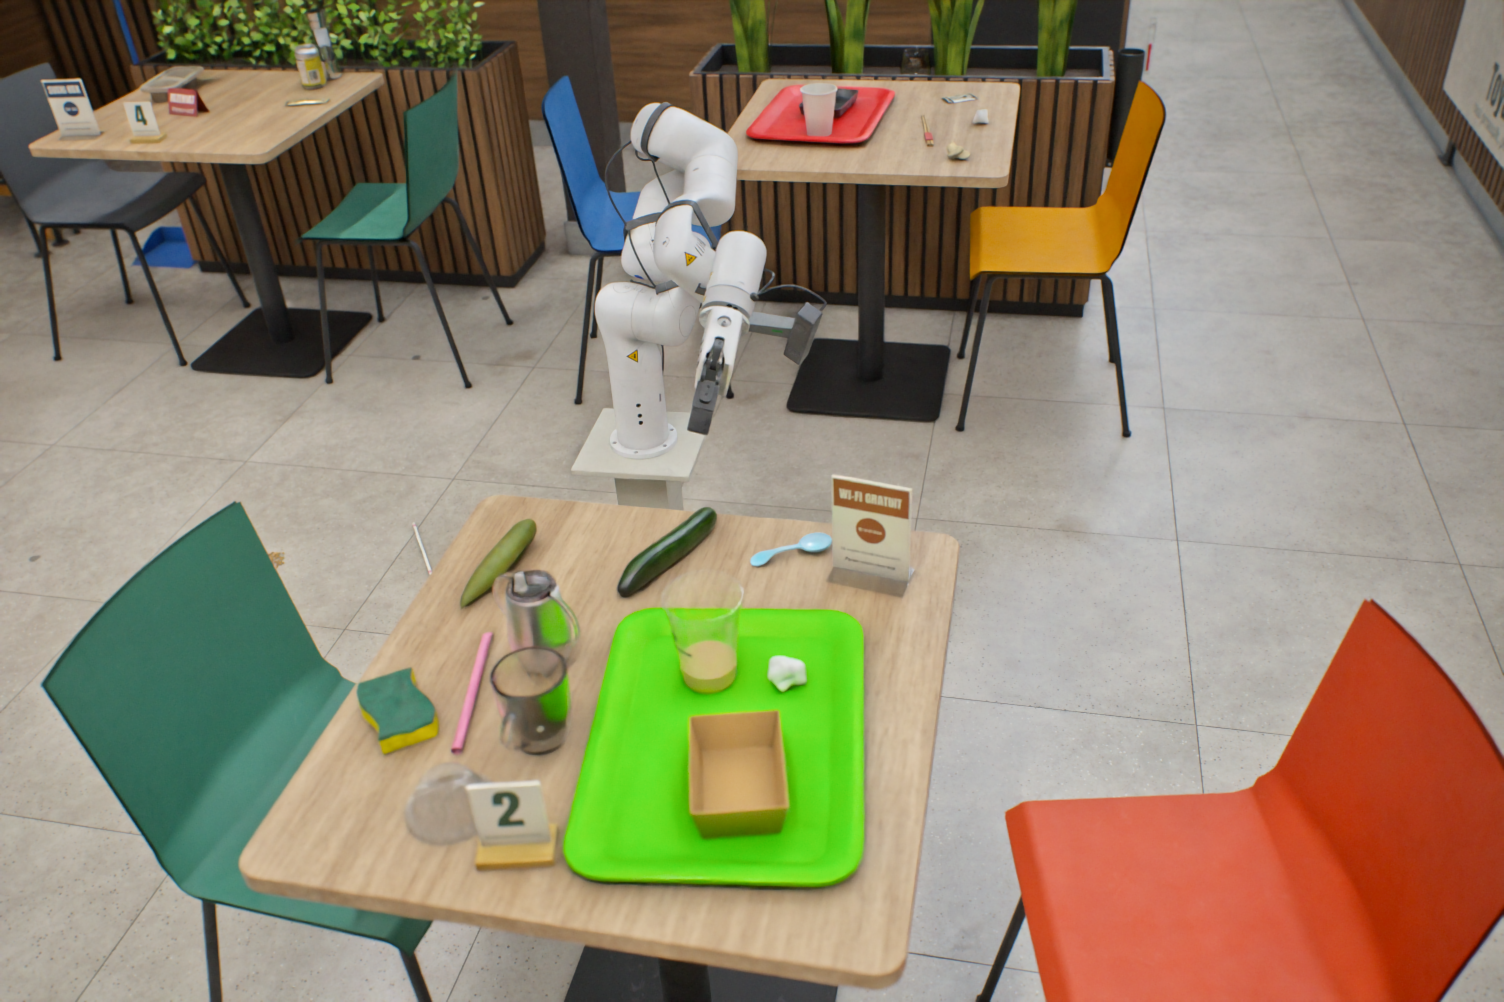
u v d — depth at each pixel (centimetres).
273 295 379.6
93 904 218.0
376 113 389.8
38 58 547.1
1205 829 163.8
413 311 406.5
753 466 322.1
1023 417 335.5
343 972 204.4
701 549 171.1
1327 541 285.4
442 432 343.2
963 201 366.6
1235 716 242.0
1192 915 153.8
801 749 139.3
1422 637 257.8
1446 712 135.2
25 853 228.1
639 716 144.7
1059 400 341.8
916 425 334.7
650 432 225.6
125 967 207.2
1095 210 330.7
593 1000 196.3
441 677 152.4
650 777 136.9
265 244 372.0
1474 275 392.1
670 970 178.2
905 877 125.0
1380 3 574.8
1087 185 356.3
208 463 335.7
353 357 382.0
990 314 385.7
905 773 136.2
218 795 172.1
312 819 134.8
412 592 285.7
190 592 169.8
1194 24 640.0
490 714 146.7
